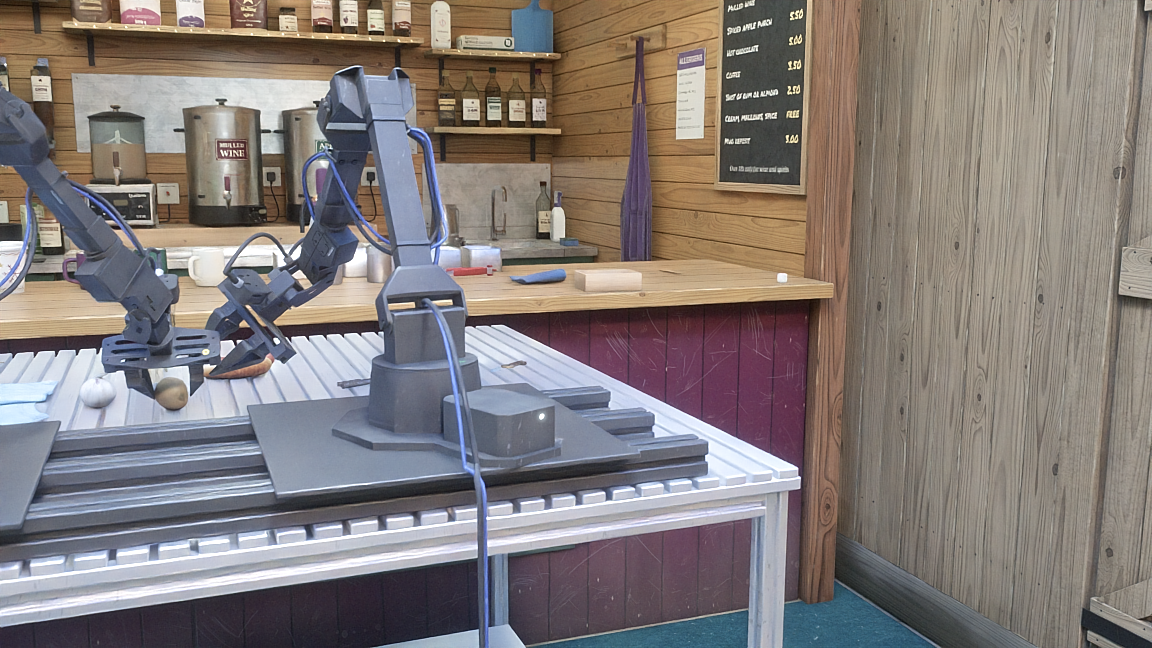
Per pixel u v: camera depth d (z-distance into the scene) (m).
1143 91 2.073
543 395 1.371
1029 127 2.330
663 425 1.399
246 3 4.251
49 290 2.537
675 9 3.620
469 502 1.071
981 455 2.534
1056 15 2.242
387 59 4.605
